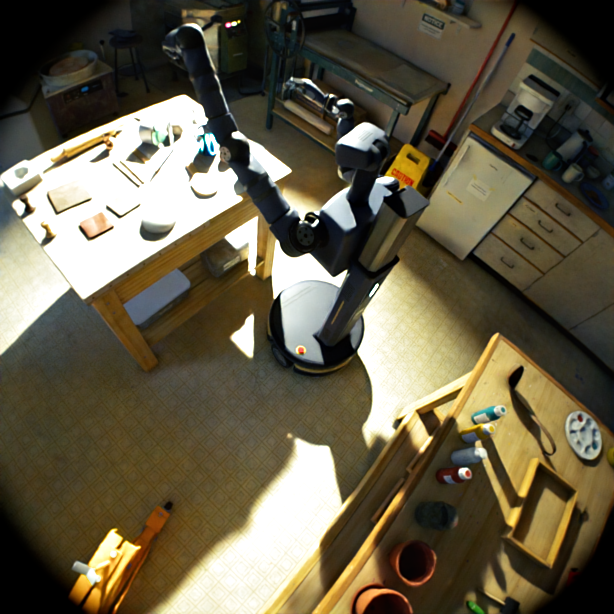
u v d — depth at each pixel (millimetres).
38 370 1591
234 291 2045
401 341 2099
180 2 2347
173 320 1657
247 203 1366
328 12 2503
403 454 1510
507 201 1993
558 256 2019
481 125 1883
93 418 1545
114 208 1171
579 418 1068
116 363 1698
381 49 2338
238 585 1331
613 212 1759
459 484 897
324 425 1754
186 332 1858
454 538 822
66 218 1121
